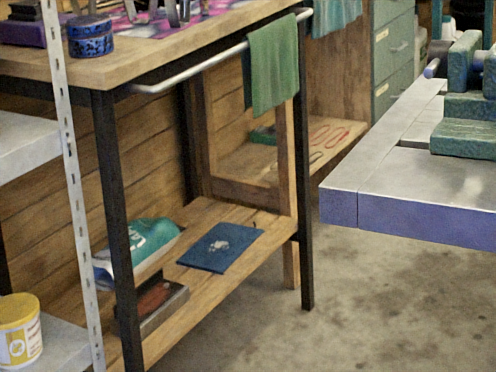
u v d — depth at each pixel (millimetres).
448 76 488
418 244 2777
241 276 2136
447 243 411
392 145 485
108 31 1590
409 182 434
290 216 2495
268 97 1903
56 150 1513
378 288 2540
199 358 2287
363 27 2874
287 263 2560
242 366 2233
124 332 1703
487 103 472
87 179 2243
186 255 2245
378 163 462
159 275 2055
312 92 3088
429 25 4514
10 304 1628
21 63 1611
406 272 2613
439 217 409
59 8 2077
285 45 1944
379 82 2954
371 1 2827
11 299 1646
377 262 2690
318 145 2812
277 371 2198
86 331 1700
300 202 2347
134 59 1542
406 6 3092
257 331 2383
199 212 2521
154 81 1662
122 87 1578
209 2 1991
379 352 2234
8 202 2007
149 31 1749
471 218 400
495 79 463
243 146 2873
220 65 2751
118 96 1571
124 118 2349
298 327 2382
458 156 458
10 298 1650
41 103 2062
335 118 3054
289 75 1967
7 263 1958
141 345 1732
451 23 3518
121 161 2359
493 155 447
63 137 1520
